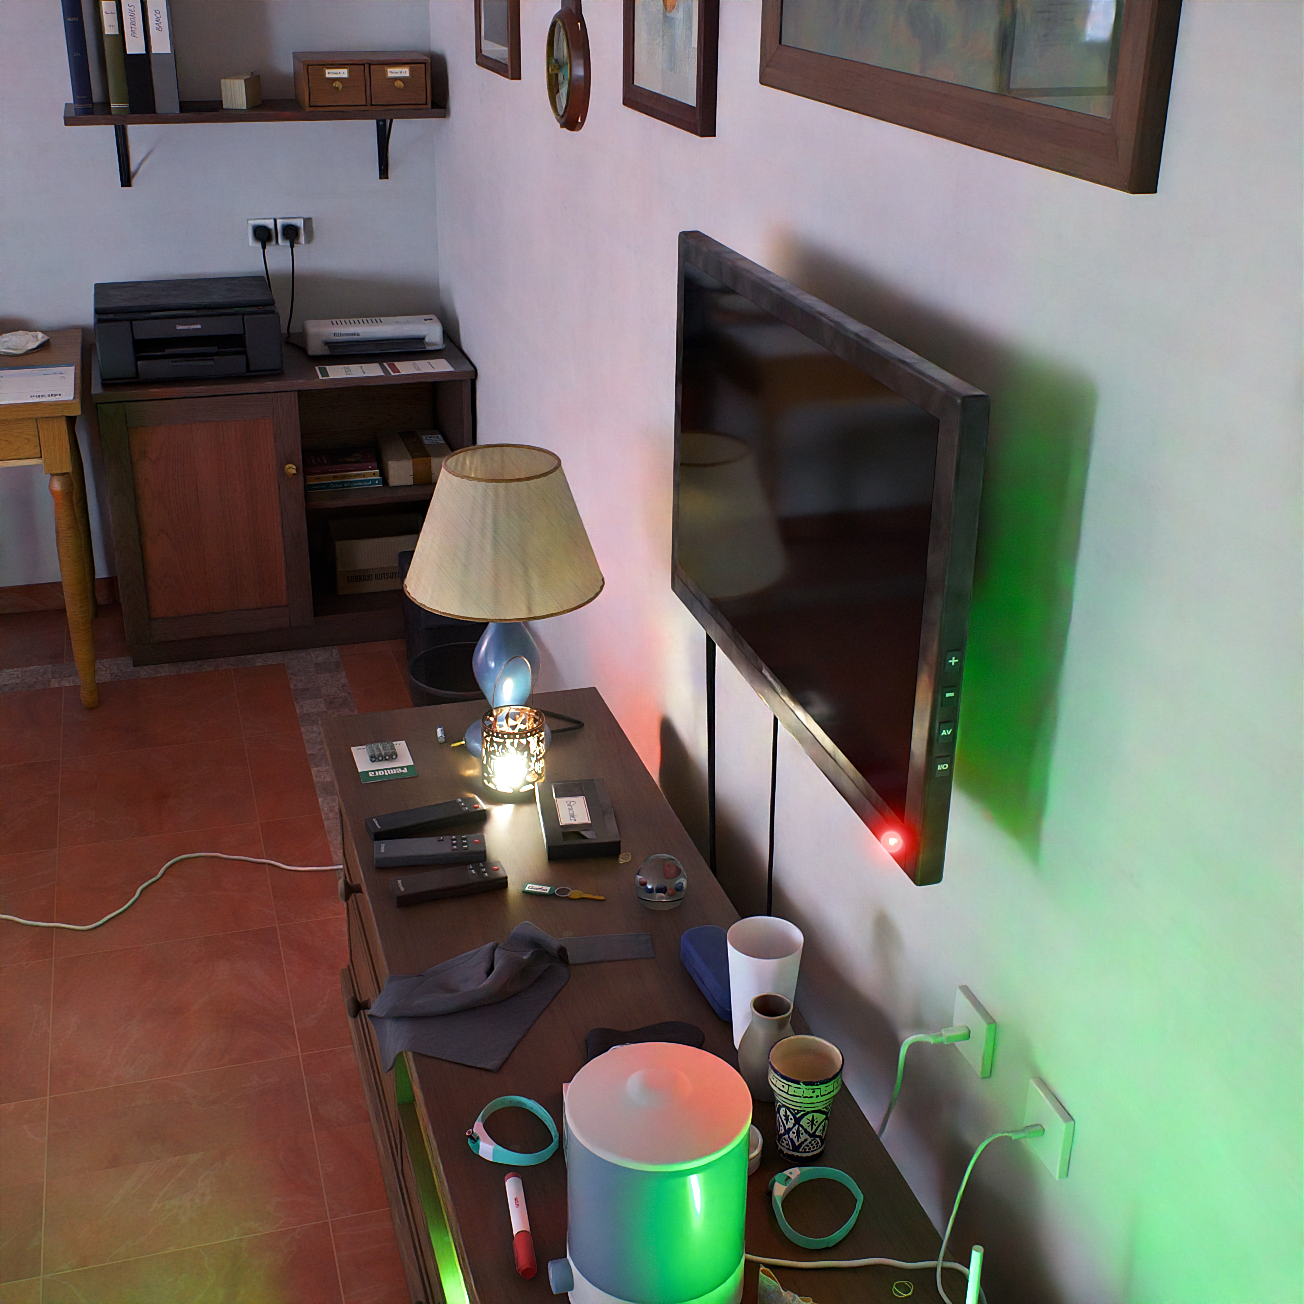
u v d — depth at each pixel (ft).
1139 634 4.609
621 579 9.834
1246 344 4.027
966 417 4.546
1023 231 4.977
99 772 12.096
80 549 12.509
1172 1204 4.757
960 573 4.741
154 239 13.865
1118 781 4.794
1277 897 4.141
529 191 11.032
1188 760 4.447
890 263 5.877
